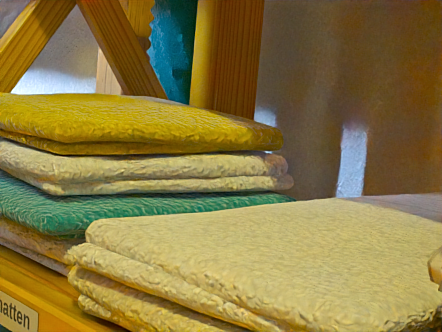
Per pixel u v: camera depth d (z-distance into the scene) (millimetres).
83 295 385
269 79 838
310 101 800
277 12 829
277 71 830
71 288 429
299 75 810
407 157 723
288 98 820
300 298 299
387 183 738
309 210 427
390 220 416
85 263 375
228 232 371
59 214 429
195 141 479
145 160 468
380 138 743
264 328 311
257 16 708
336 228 391
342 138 774
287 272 322
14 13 1194
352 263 333
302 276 317
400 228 397
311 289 304
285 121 824
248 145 502
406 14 720
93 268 371
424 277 319
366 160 754
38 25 615
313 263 333
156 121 473
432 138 704
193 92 710
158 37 765
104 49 641
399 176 729
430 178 706
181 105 549
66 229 428
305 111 805
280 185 511
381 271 322
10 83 609
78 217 433
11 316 421
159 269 348
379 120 743
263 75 844
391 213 436
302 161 809
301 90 808
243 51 705
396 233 385
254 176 502
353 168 765
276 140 513
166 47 757
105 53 644
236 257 339
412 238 379
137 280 351
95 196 458
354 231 386
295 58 813
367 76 752
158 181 469
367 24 750
